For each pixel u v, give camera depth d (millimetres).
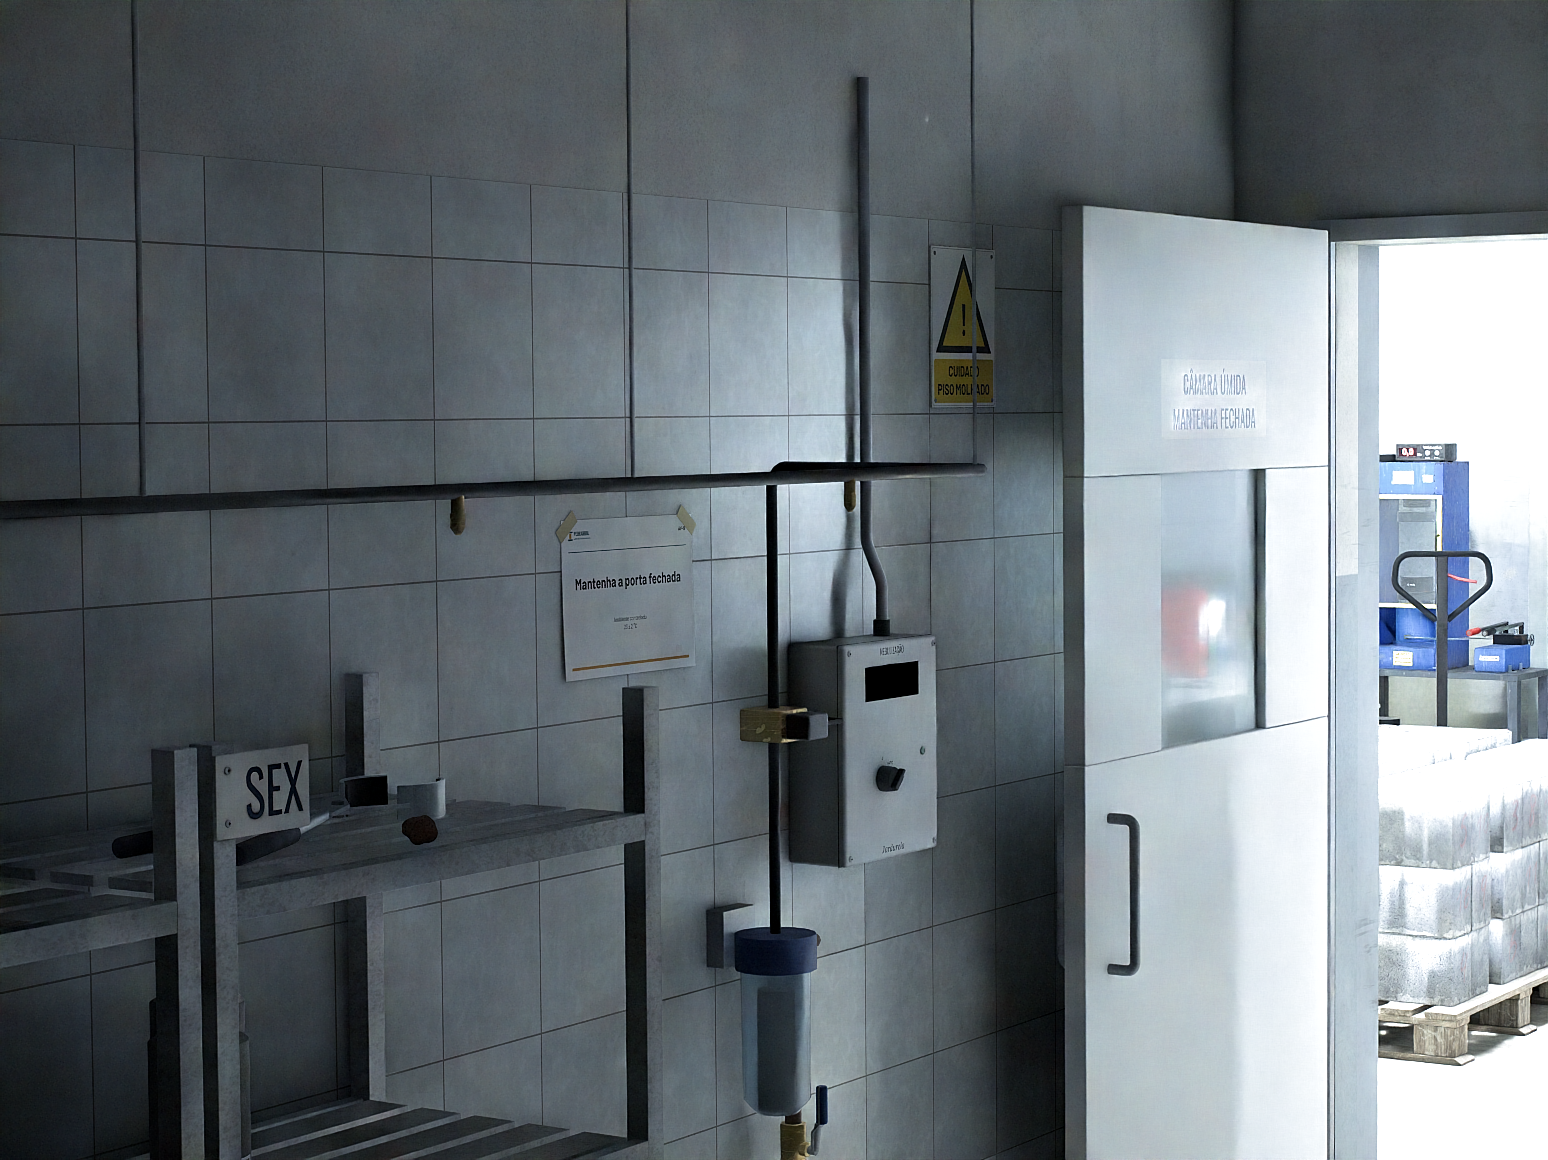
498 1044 4081
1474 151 5583
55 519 3421
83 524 3456
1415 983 8855
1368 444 5878
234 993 3016
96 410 3468
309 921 3775
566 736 4187
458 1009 4012
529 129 4095
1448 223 5593
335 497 3034
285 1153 3536
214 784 2984
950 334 4987
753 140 4524
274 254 3699
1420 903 8834
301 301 3739
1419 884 8833
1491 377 16498
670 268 4359
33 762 3403
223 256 3628
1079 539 4952
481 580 4032
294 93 3723
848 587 4759
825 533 4703
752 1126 4576
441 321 3954
